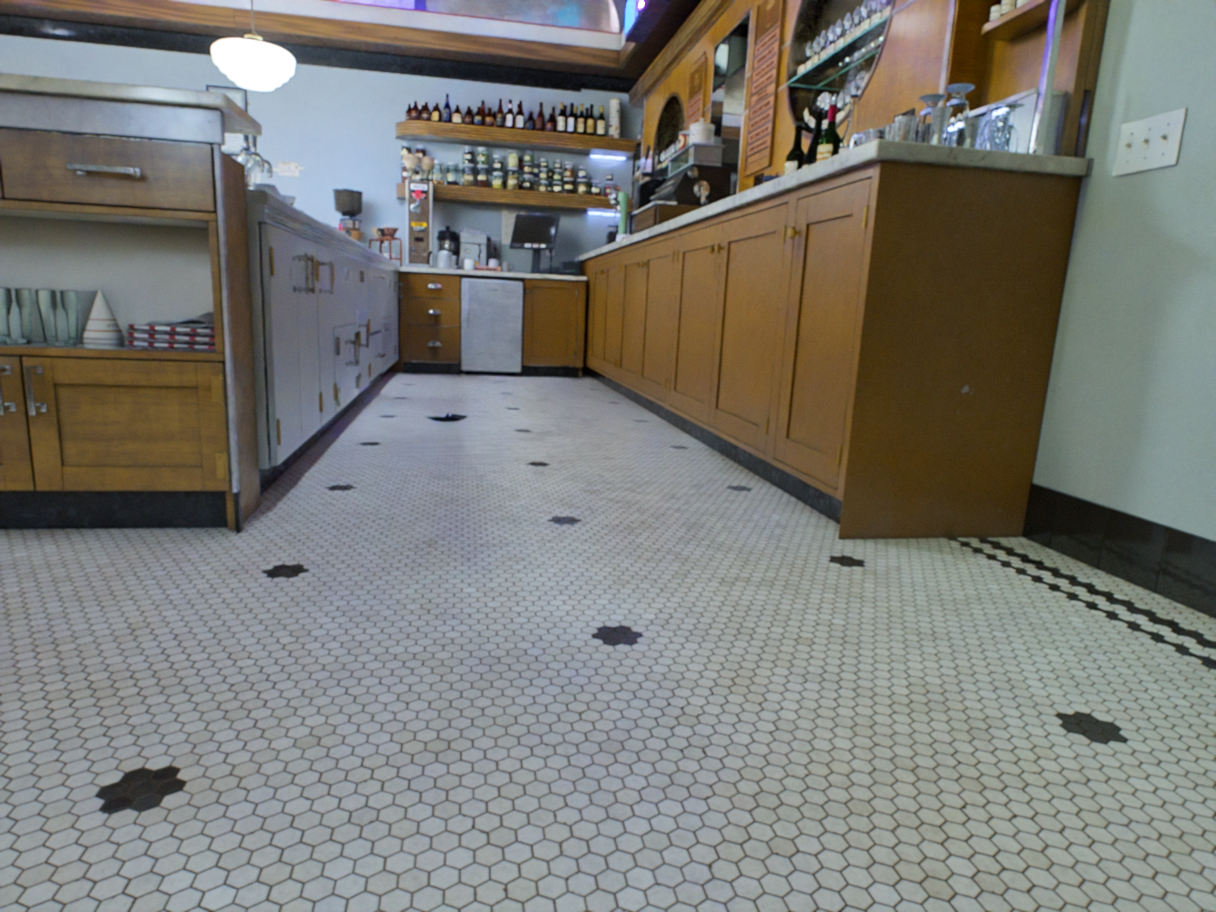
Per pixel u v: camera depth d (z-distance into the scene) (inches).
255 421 76.19
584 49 224.14
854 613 57.35
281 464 91.93
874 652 50.78
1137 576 66.37
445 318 222.59
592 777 35.88
